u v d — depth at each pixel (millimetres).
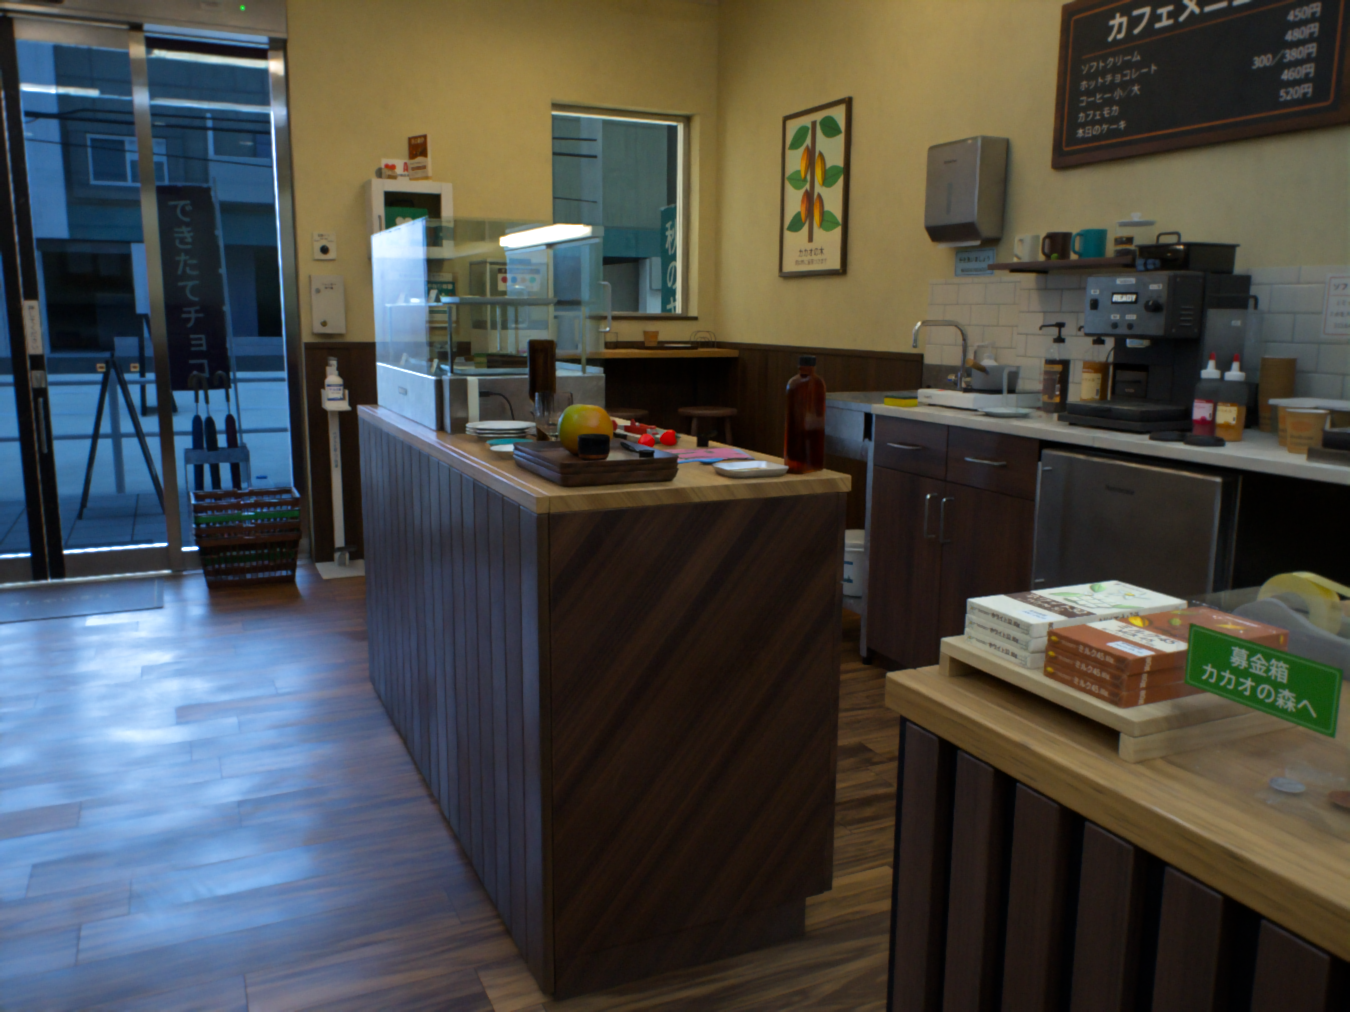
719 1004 1895
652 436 2458
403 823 2552
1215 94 2965
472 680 2205
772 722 1990
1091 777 695
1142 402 2893
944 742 841
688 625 1882
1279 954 581
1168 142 3113
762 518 1910
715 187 5696
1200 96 3008
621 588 1816
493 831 2131
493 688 2056
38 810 2601
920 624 3393
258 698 3360
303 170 4842
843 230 4621
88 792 2699
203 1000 1893
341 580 4830
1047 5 3526
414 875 2318
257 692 3413
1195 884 627
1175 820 637
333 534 5146
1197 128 3023
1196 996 632
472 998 1906
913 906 880
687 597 1872
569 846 1854
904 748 903
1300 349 2805
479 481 2044
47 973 1966
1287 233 2829
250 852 2409
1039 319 3636
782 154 5027
